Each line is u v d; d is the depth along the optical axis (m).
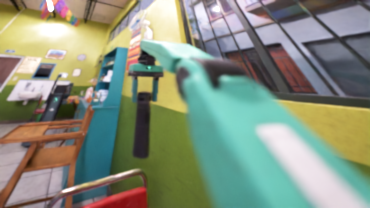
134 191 0.502
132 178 1.036
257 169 0.072
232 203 0.075
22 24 4.517
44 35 4.611
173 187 0.724
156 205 0.774
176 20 1.306
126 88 1.777
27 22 4.622
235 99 0.115
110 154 1.443
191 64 0.153
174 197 0.700
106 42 5.067
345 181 0.075
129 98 1.587
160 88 1.139
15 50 4.014
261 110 0.111
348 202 0.066
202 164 0.099
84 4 4.570
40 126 1.220
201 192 0.602
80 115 1.778
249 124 0.096
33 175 1.488
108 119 1.616
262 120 0.102
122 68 2.068
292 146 0.087
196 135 0.112
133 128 1.278
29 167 0.906
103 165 1.373
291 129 0.100
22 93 3.274
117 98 1.793
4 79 3.598
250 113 0.106
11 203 1.149
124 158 1.228
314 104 0.436
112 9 4.838
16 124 3.106
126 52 2.263
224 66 0.149
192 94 0.129
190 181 0.660
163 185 0.781
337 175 0.077
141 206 0.481
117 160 1.321
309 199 0.065
